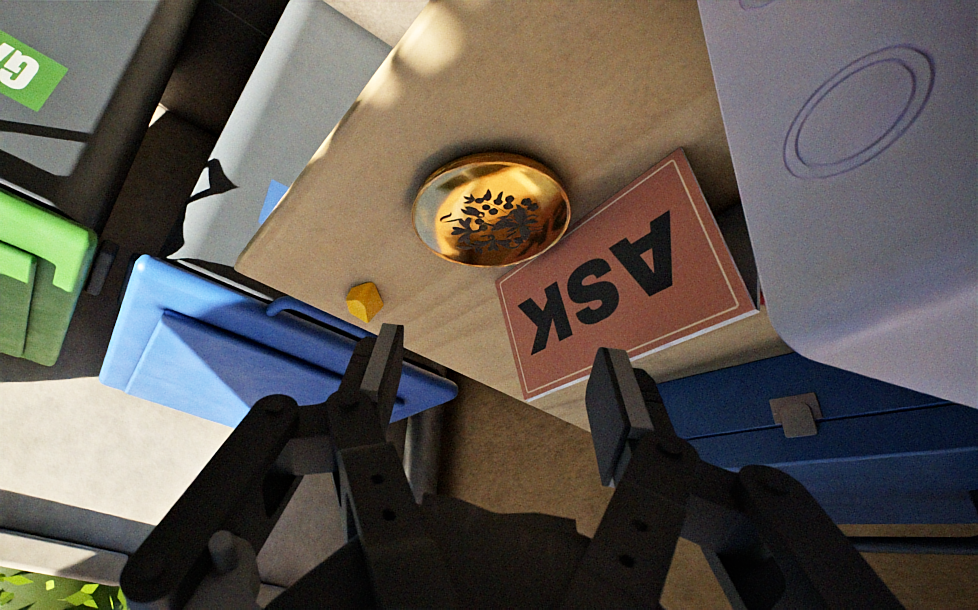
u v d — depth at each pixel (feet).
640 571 0.289
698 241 0.723
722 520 0.369
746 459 1.133
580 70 0.684
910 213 0.293
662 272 0.768
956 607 1.398
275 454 0.405
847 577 0.303
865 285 0.305
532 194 0.828
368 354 0.525
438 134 0.810
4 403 2.626
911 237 0.289
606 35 0.641
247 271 1.245
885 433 0.974
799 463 1.059
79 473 2.686
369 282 1.192
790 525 0.331
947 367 0.328
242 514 0.370
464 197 0.857
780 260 0.359
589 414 0.520
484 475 3.053
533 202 0.841
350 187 0.943
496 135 0.793
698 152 0.759
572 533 0.336
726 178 0.789
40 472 2.602
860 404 1.018
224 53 3.296
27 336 2.336
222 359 2.075
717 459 1.179
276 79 2.430
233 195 2.023
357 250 1.101
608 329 0.847
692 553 1.957
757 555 0.369
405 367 2.033
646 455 0.382
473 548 0.325
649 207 0.793
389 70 0.732
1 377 2.658
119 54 2.002
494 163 0.794
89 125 1.813
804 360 1.120
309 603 0.299
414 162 0.867
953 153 0.282
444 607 0.267
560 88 0.710
